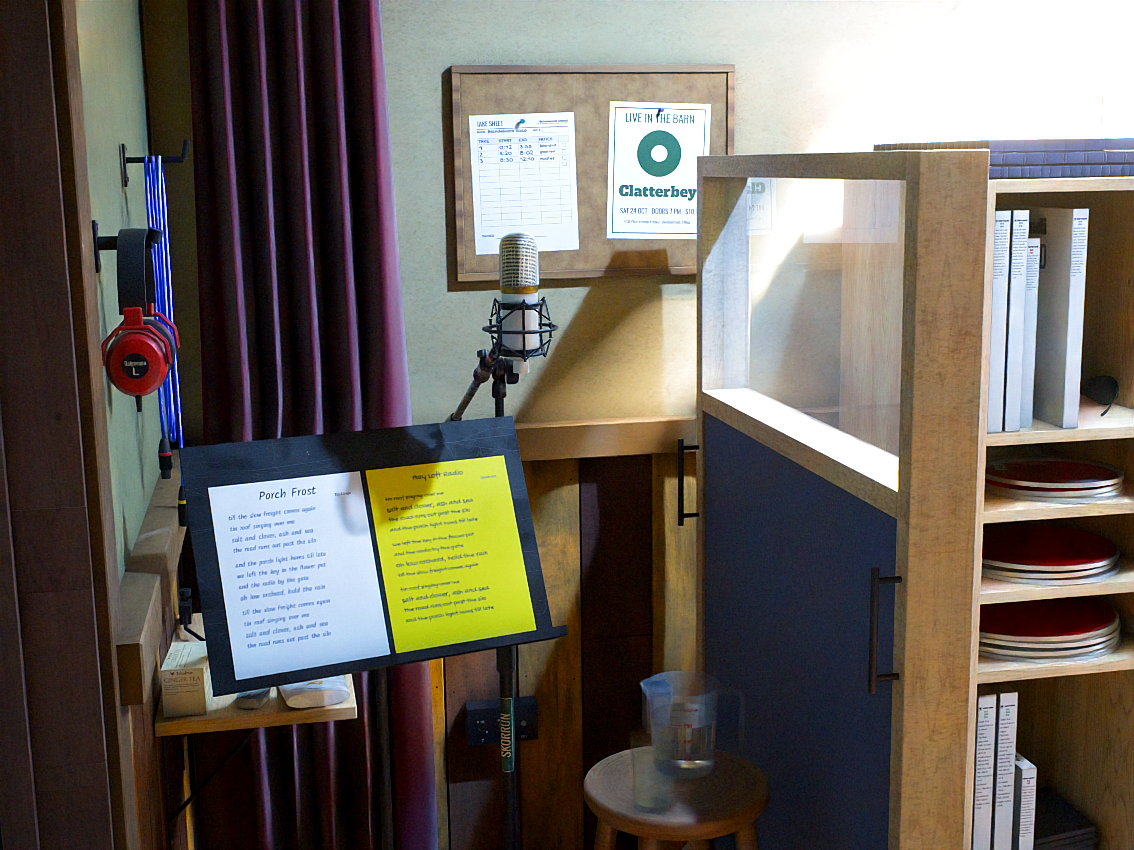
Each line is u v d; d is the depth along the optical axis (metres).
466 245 2.924
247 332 2.743
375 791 3.100
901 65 3.060
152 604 1.816
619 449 3.032
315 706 2.261
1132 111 3.167
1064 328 2.533
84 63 1.810
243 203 2.754
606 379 3.050
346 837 3.090
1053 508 2.564
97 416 1.598
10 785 1.606
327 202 2.818
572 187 2.947
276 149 2.763
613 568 3.126
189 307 2.851
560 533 3.087
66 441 1.566
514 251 1.987
